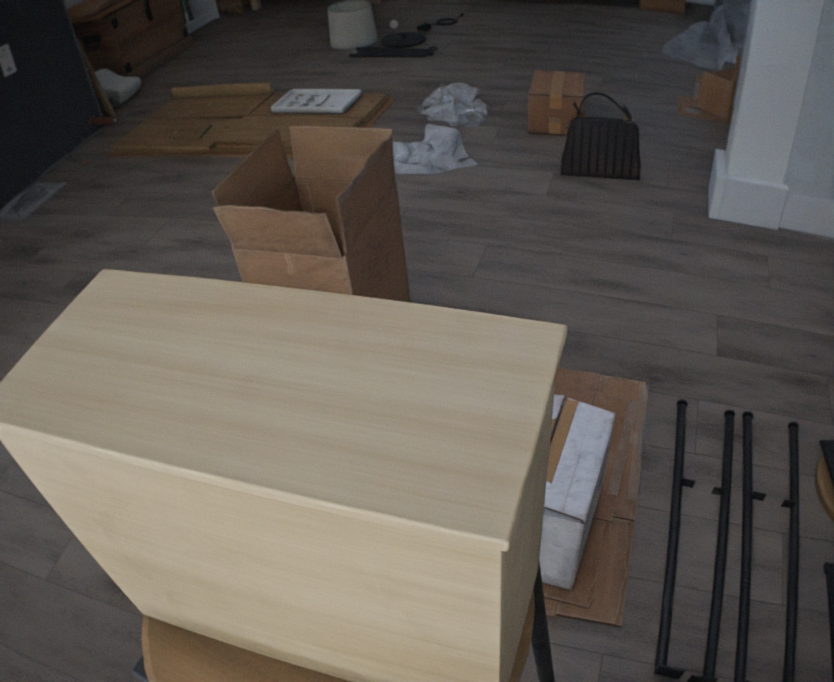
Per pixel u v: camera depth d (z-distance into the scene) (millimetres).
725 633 1265
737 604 1303
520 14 3898
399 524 295
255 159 1375
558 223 2218
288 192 1523
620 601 1319
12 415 350
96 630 1340
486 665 401
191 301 404
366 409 335
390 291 1576
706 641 1258
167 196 2549
